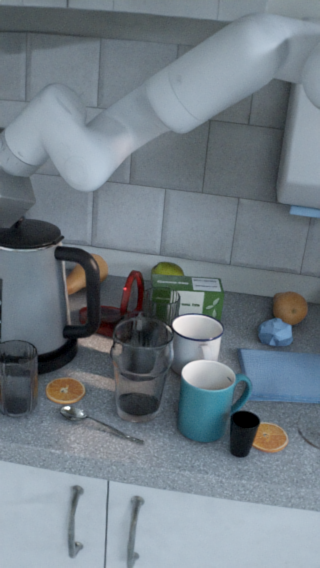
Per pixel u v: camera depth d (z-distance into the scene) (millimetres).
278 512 895
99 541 974
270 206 1259
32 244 948
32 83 1214
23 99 1230
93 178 822
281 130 1189
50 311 1002
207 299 1181
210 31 1133
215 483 846
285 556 935
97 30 1159
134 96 858
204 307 1189
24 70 1204
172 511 922
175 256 1336
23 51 1187
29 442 871
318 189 1104
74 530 914
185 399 884
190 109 743
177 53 1152
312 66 656
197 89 723
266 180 1236
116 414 947
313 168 1083
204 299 1181
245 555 944
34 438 880
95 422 925
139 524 944
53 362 1023
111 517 945
